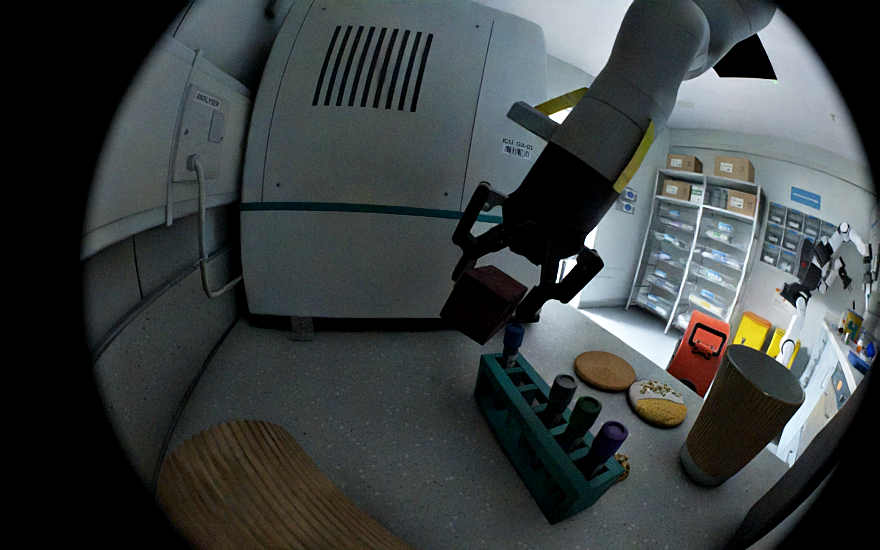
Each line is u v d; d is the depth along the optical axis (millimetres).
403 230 299
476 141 292
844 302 669
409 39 218
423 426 201
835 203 723
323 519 53
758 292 1783
